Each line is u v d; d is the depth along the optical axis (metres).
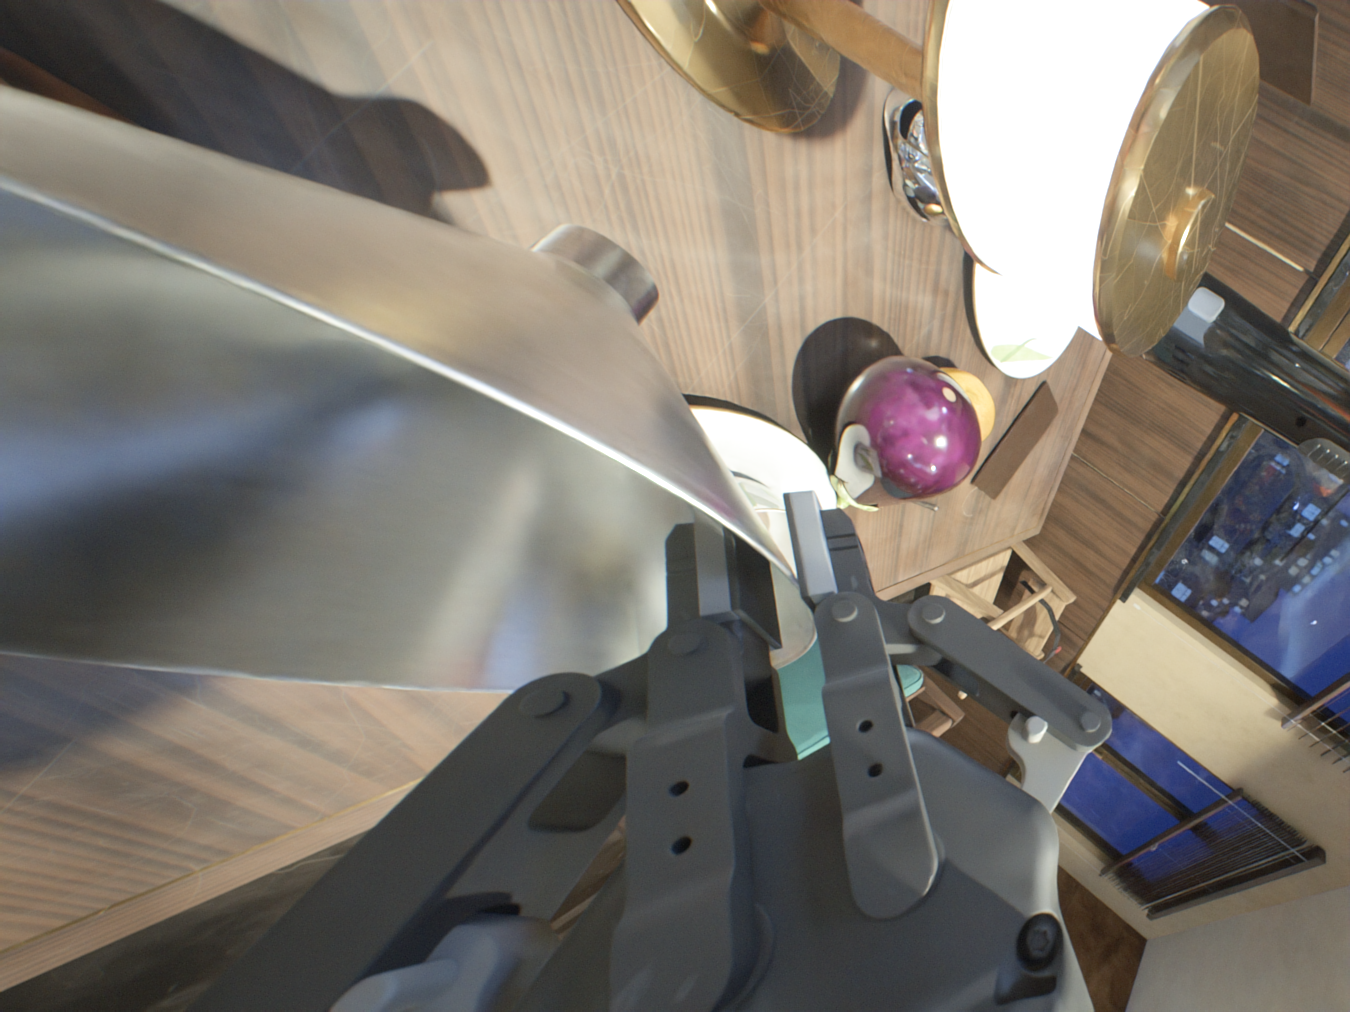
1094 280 0.119
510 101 0.142
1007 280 0.354
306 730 0.194
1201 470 1.081
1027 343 0.425
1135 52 0.092
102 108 0.096
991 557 1.289
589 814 0.073
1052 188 0.109
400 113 0.129
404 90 0.128
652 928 0.052
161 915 0.194
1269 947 1.707
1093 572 1.406
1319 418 0.206
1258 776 1.519
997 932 0.068
